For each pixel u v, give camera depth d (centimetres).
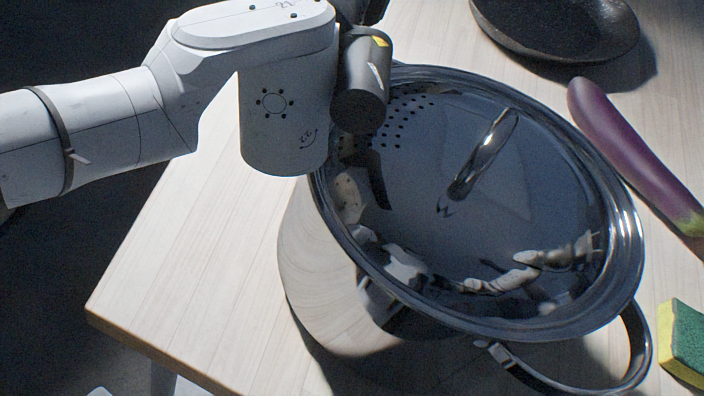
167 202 65.2
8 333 136.7
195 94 34.8
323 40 36.0
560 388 37.2
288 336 55.5
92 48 200.2
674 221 61.5
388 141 45.5
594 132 68.5
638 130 72.2
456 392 50.3
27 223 155.7
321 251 46.7
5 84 189.0
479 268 39.3
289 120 38.2
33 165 33.4
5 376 130.4
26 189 34.0
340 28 42.0
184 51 34.9
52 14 211.9
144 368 131.6
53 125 33.7
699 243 62.1
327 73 37.6
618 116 68.2
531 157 44.1
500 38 79.7
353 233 43.1
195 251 61.3
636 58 80.6
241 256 60.9
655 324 56.4
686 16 86.5
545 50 80.6
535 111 51.0
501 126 40.7
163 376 79.4
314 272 49.0
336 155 46.7
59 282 144.9
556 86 77.1
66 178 34.1
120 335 57.4
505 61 80.1
